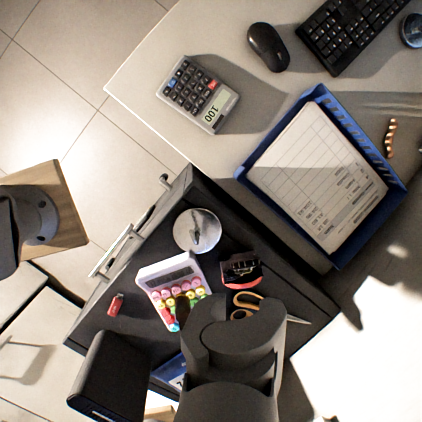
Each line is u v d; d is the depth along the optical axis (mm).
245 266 384
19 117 1078
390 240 520
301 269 573
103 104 1112
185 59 439
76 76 1062
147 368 455
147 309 452
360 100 504
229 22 438
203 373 141
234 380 134
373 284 485
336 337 472
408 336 357
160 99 466
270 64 444
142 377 427
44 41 997
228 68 463
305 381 454
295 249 585
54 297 1201
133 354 456
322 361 458
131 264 424
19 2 932
